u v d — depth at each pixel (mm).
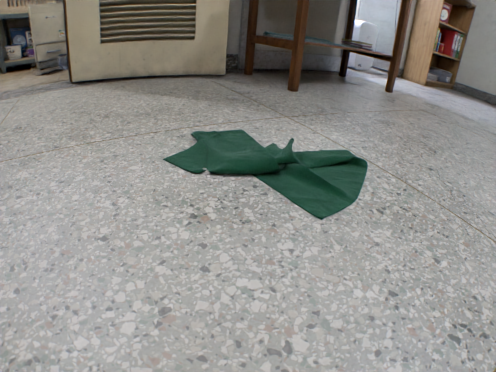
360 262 413
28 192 496
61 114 910
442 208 560
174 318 314
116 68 1367
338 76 2025
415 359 276
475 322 314
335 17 1934
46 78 1551
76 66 1295
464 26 2466
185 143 732
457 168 763
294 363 277
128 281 352
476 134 1172
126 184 548
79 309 305
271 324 318
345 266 405
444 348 285
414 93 1905
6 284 312
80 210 466
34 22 1658
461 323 314
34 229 411
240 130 831
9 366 229
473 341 290
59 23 1754
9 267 337
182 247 416
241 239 441
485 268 404
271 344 296
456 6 2467
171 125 840
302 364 276
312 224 485
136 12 1248
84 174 569
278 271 390
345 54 1941
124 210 477
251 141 743
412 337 302
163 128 815
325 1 1823
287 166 630
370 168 693
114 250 396
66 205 474
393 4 2530
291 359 281
